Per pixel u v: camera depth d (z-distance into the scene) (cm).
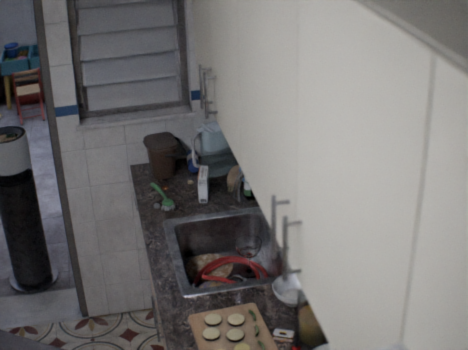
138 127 329.5
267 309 235.2
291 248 161.0
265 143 174.0
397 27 90.3
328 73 120.2
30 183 369.9
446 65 78.0
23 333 358.2
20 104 657.6
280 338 220.0
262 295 242.3
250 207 296.8
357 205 114.1
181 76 332.5
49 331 360.2
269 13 154.0
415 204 91.5
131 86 334.5
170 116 328.9
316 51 125.0
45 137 587.4
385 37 94.1
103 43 320.6
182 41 324.8
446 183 81.9
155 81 336.8
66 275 407.0
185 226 288.0
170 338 222.6
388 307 105.0
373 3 101.5
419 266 92.2
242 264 288.5
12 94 680.7
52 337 355.8
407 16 94.9
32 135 592.2
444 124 80.5
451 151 79.6
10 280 398.5
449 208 81.8
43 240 389.7
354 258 118.5
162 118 328.4
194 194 308.1
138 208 298.2
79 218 343.5
